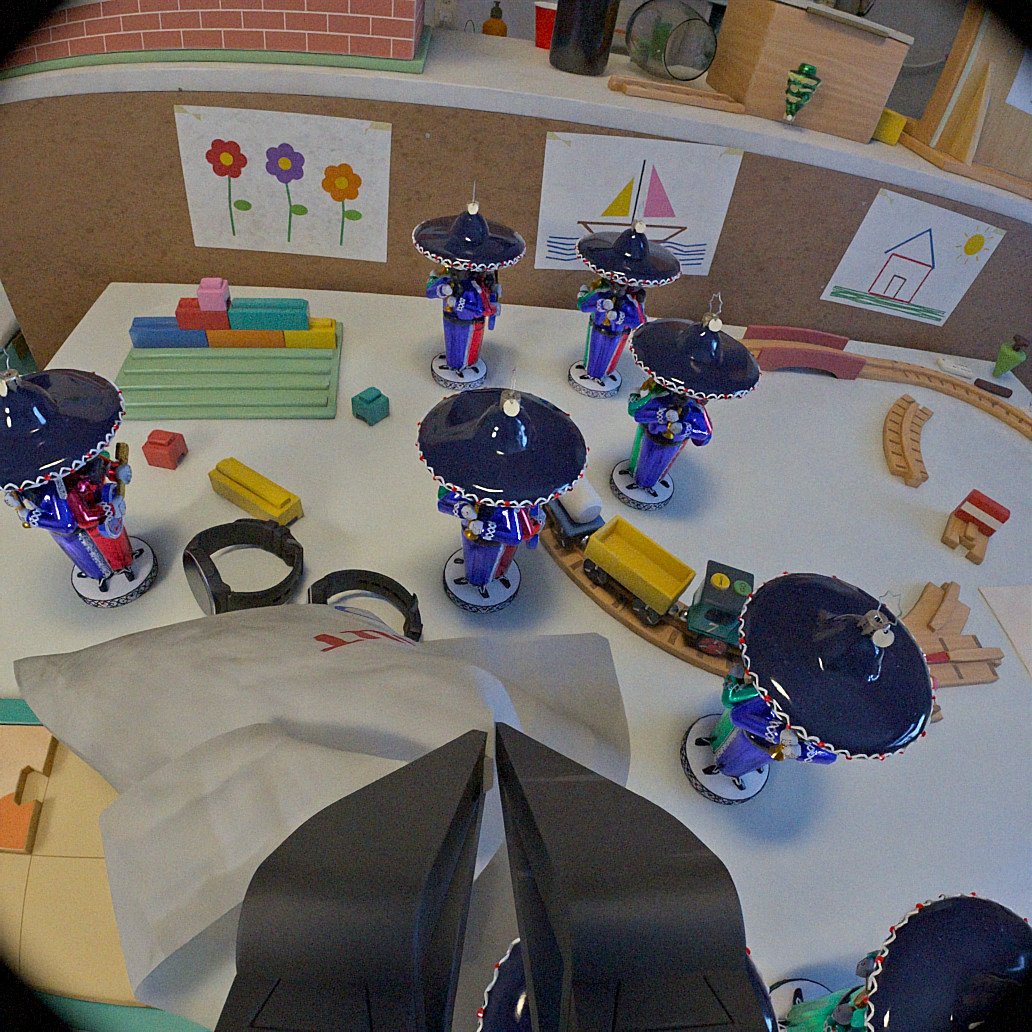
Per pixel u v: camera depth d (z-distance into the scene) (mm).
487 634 397
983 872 326
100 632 355
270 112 529
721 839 328
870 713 237
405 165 582
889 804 352
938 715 390
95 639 352
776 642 255
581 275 691
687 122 569
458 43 690
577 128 568
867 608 275
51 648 342
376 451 498
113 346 545
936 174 623
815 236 671
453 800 87
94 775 296
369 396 506
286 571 407
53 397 285
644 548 412
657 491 497
